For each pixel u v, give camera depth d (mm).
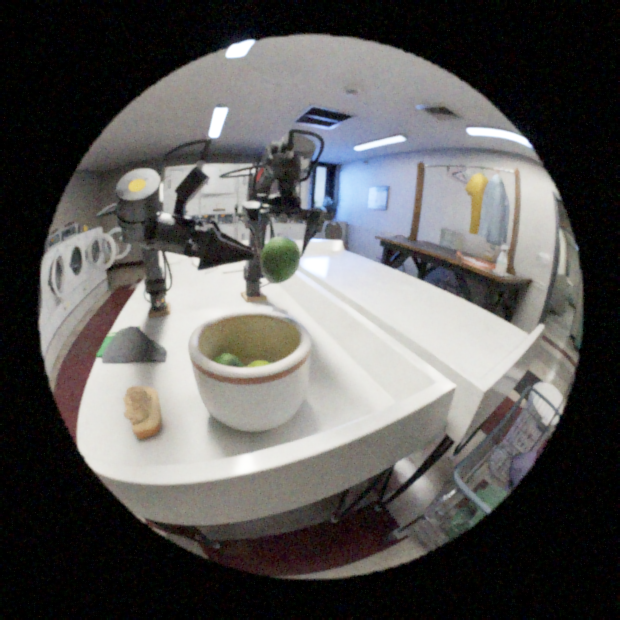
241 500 239
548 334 2601
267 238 4492
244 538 643
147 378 450
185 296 905
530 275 1897
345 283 1191
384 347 533
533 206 1638
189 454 306
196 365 294
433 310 945
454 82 799
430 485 919
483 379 400
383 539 630
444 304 1025
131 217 226
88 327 1991
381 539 654
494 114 959
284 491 265
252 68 1133
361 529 727
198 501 211
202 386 307
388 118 2131
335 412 432
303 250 368
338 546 640
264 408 307
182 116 1947
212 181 3599
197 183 268
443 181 2875
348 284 1180
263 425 323
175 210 290
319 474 283
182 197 272
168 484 188
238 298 921
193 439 336
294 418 412
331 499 897
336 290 856
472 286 2748
